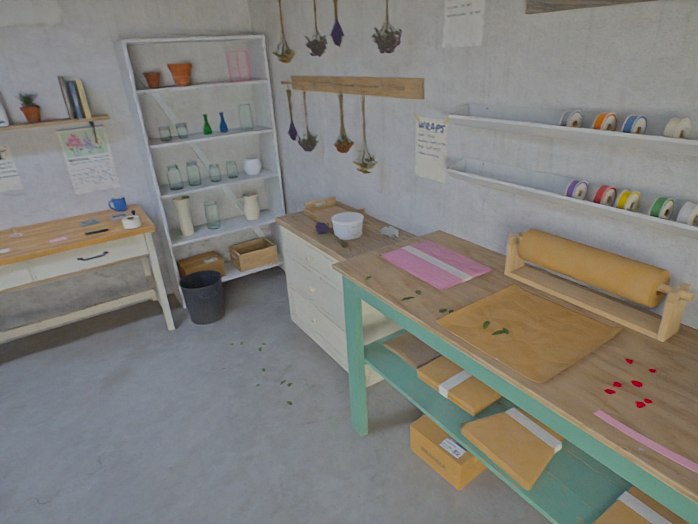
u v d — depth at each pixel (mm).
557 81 1544
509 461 1486
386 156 2444
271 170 3652
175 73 3039
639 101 1351
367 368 2512
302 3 2731
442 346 1496
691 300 1277
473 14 1744
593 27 1403
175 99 3283
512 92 1699
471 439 1603
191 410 2468
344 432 2269
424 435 2031
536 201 1738
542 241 1593
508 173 1806
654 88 1309
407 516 1845
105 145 3126
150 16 3039
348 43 2458
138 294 3273
